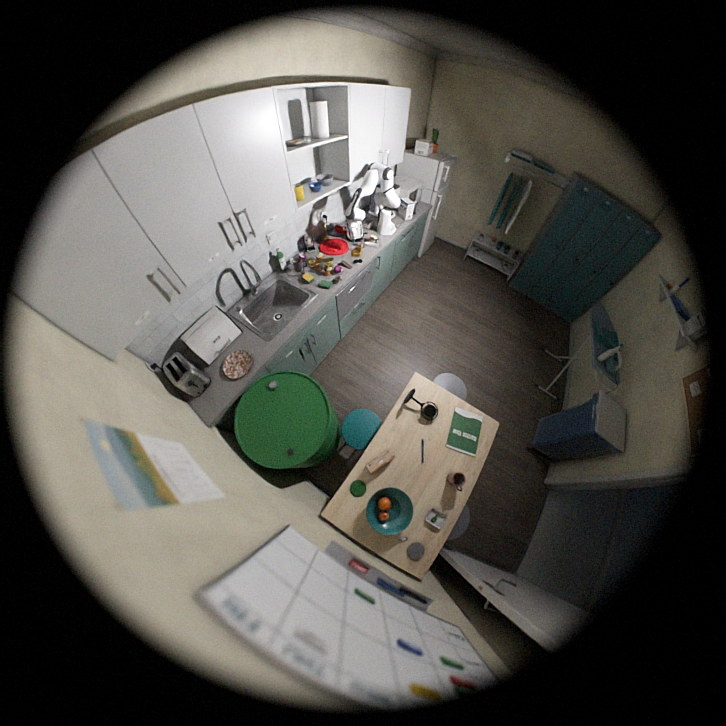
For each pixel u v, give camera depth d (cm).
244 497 73.0
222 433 124.3
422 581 93.3
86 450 28.8
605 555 121.0
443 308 272.6
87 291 50.8
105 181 38.2
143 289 71.4
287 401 124.3
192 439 82.8
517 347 246.0
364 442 153.9
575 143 131.3
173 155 51.8
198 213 74.9
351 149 121.3
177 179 58.9
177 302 114.8
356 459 188.6
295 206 117.6
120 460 36.5
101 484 26.5
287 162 93.8
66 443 24.7
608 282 187.1
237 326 137.8
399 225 209.1
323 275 170.0
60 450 22.2
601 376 164.2
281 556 51.1
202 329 125.6
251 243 139.4
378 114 115.2
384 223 188.9
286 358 159.7
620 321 159.7
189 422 96.3
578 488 135.4
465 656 34.0
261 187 92.1
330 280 167.2
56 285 39.5
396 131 141.9
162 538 29.0
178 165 55.7
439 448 124.9
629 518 121.8
